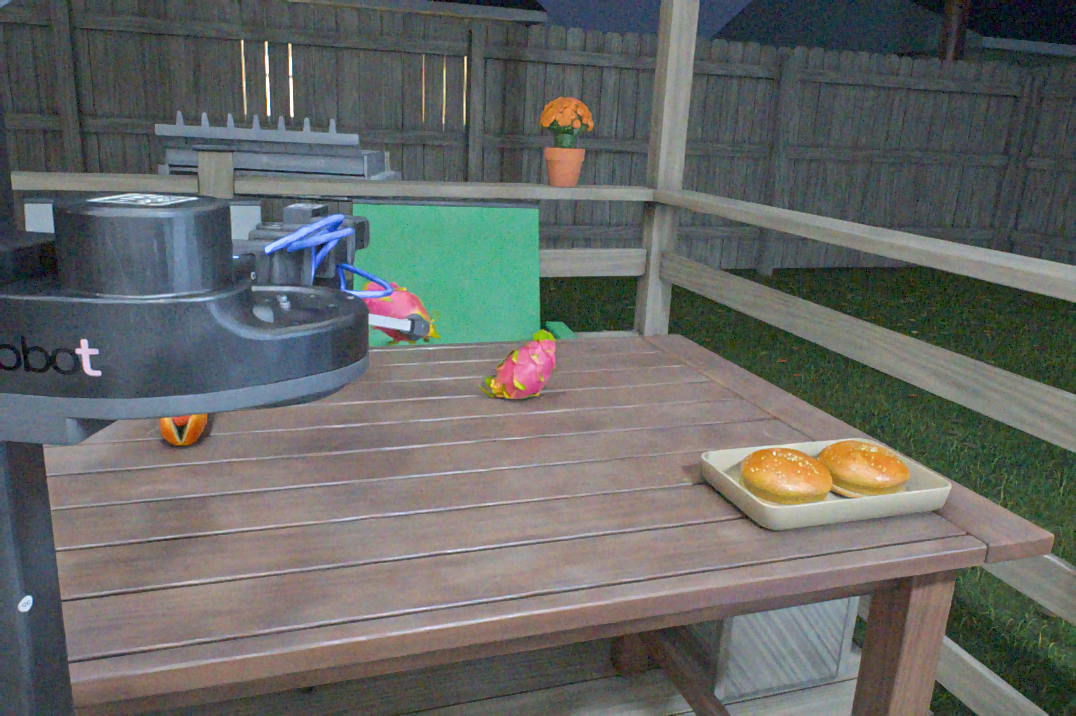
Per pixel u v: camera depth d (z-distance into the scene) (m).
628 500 0.973
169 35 5.143
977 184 7.437
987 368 1.514
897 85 6.849
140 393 0.414
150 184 2.160
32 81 4.984
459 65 5.740
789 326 2.070
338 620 0.719
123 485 0.947
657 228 2.681
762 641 1.708
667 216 2.681
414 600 0.753
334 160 2.651
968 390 1.556
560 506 0.949
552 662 1.847
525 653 1.874
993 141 7.363
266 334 0.438
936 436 3.375
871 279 6.813
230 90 5.334
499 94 5.879
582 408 1.276
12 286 0.415
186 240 0.408
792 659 1.749
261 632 0.699
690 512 0.950
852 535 0.915
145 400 0.415
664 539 0.886
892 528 0.936
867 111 6.872
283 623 0.710
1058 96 7.044
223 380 0.429
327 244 0.791
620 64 6.059
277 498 0.934
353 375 0.490
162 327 0.409
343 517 0.898
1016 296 6.428
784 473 0.948
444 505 0.937
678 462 1.089
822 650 1.770
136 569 0.780
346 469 1.018
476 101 5.716
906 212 7.277
